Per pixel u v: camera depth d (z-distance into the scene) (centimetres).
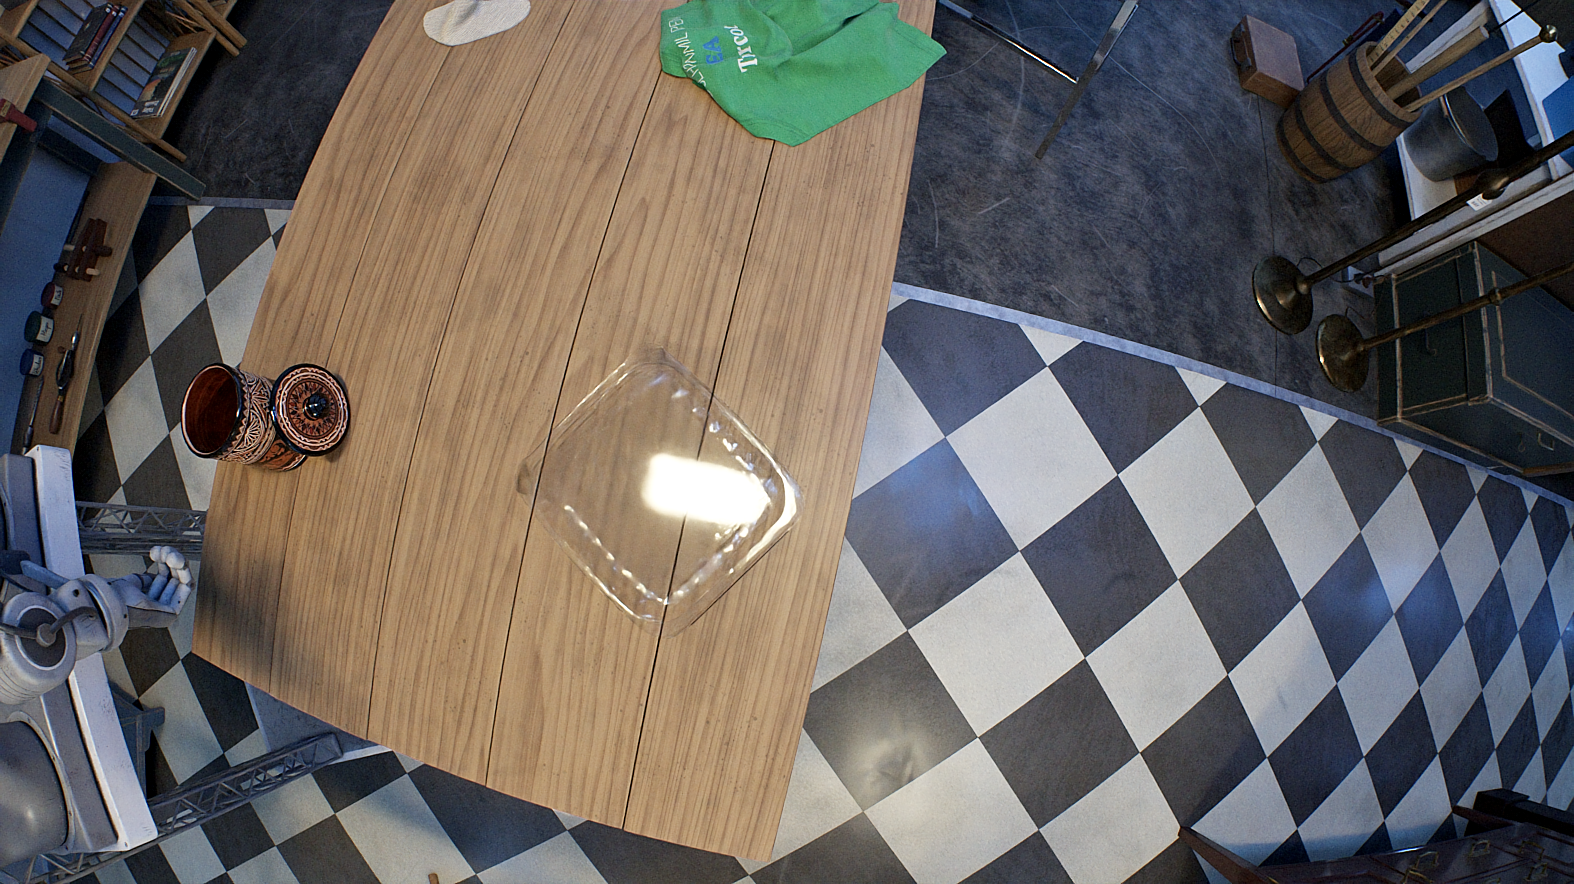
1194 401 143.3
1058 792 132.0
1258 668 134.4
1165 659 135.5
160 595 44.7
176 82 144.4
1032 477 141.6
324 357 68.6
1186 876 127.4
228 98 161.2
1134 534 139.5
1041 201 150.2
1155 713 133.8
